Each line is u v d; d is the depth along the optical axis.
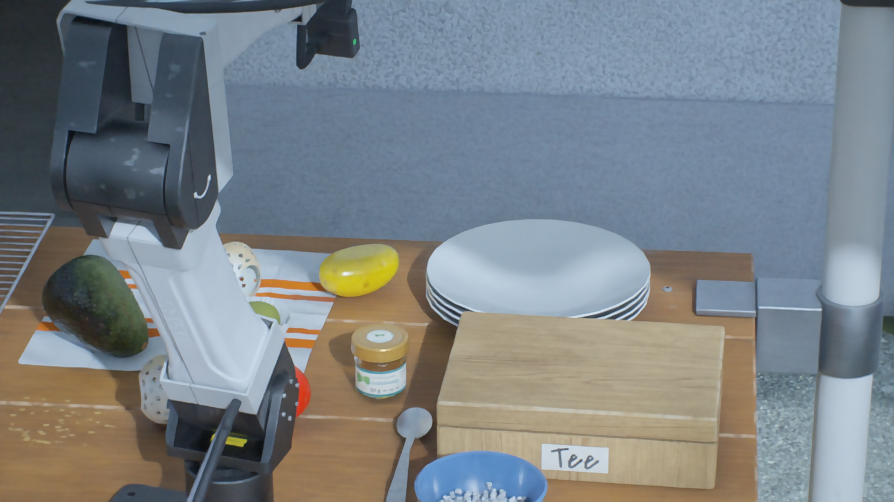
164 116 1.549
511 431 1.896
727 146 3.926
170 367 1.748
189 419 1.791
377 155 3.993
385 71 3.939
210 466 1.724
